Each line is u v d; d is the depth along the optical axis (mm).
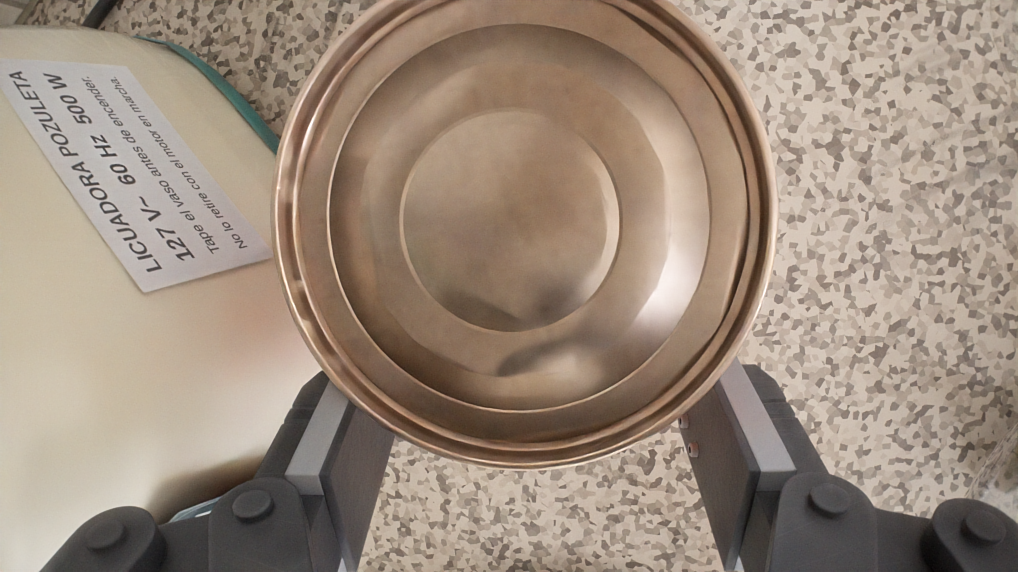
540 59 84
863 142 173
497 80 86
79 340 100
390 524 222
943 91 166
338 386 94
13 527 87
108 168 125
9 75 118
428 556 221
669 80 81
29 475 88
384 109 90
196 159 150
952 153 168
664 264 85
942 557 65
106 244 114
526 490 210
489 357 92
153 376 109
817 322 183
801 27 172
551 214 87
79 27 164
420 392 95
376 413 94
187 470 117
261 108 210
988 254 170
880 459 184
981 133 165
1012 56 160
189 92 168
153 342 112
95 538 69
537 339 90
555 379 91
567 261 87
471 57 86
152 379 109
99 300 106
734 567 90
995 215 168
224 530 72
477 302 91
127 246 117
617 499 204
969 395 176
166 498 114
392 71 89
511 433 93
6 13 217
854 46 169
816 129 175
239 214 149
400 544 223
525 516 211
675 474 198
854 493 73
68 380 96
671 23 80
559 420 91
